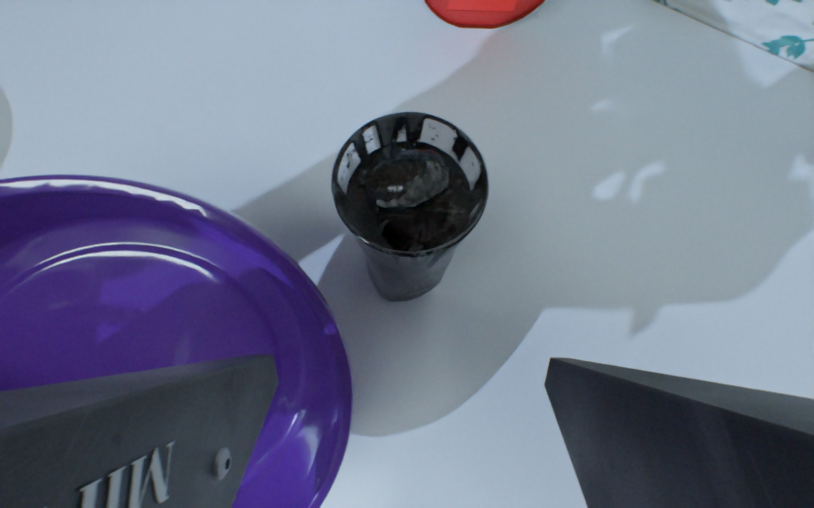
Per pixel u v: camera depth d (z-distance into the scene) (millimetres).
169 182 326
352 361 295
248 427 101
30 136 332
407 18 377
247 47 362
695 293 317
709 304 315
